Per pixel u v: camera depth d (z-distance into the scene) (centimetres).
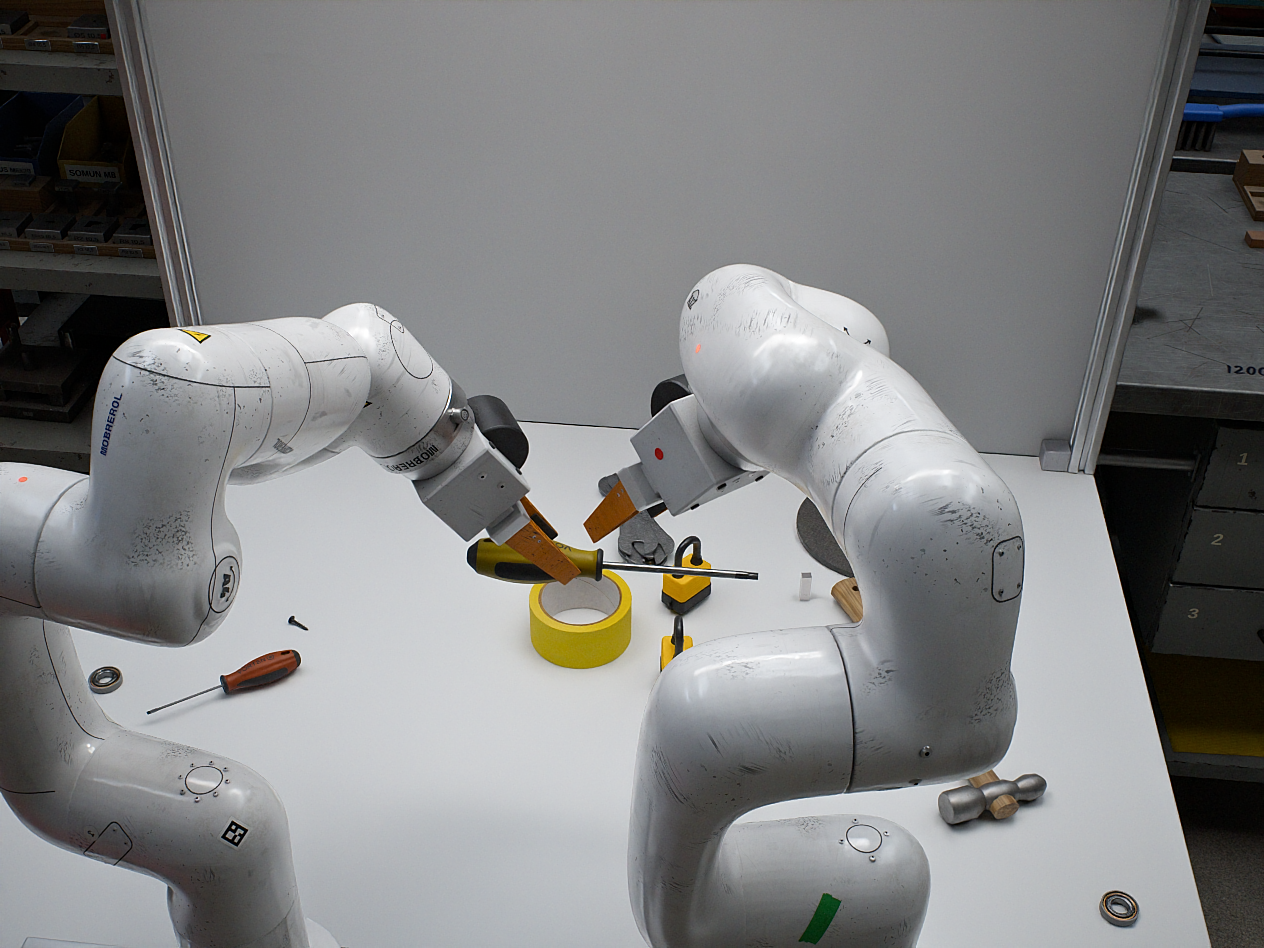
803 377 72.2
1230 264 189.2
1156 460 178.6
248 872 85.5
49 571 73.0
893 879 81.5
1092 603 148.7
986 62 142.2
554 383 170.1
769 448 73.7
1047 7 138.4
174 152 157.1
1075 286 155.7
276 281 165.6
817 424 72.5
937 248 154.7
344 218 159.8
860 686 65.5
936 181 150.2
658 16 142.8
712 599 148.5
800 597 148.3
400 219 159.2
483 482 99.4
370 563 152.4
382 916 117.1
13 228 193.8
